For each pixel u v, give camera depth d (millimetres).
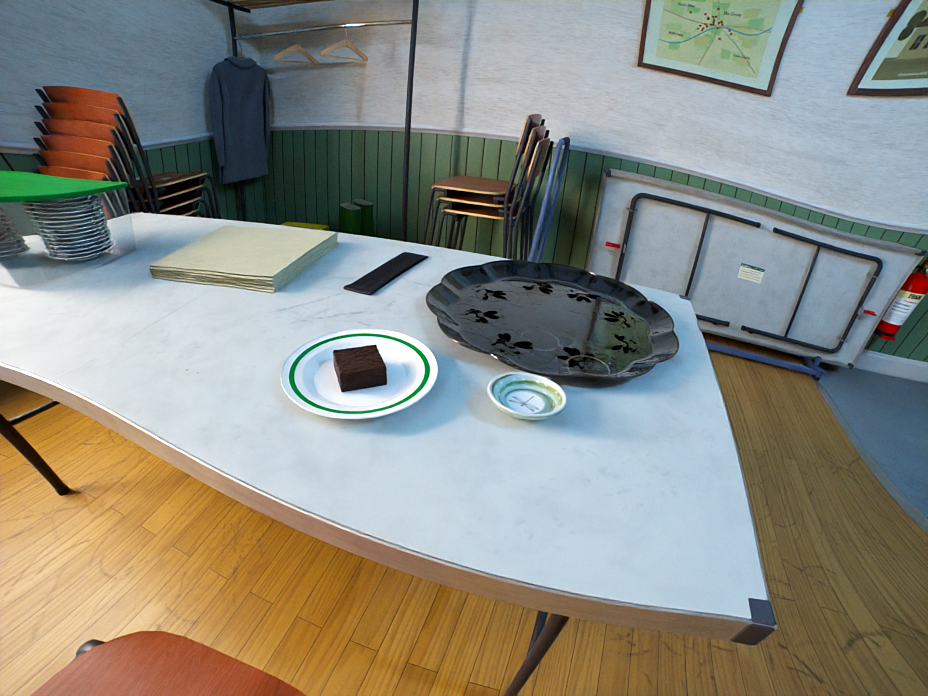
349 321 681
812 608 946
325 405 478
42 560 889
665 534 374
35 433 1238
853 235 1819
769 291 2082
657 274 2249
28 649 750
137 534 984
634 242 2206
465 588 352
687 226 2077
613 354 660
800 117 1772
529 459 457
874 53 1567
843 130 1735
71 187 778
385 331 625
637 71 1937
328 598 953
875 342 2156
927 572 1065
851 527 1188
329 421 478
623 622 323
